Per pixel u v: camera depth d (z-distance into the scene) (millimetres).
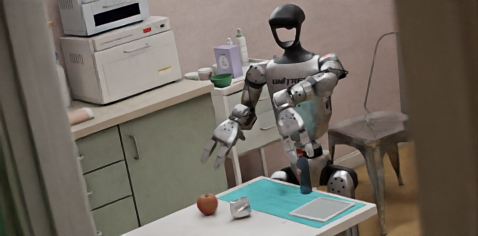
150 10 4598
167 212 4193
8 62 1550
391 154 5066
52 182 1613
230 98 4408
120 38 4154
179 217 3119
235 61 4612
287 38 5138
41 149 1593
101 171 3966
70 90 4370
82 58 4174
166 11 4654
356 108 5515
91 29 4133
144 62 4240
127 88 4203
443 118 773
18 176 1587
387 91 5655
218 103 4426
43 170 1600
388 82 5651
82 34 4160
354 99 5496
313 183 3464
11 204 1614
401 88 4815
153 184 4131
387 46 5610
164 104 4091
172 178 4187
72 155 1644
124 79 4188
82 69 4205
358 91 5508
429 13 749
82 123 3945
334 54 3302
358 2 5425
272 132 4585
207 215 3094
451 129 769
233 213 3004
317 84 3136
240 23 4935
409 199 4935
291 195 3134
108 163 3982
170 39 4309
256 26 5001
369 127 4748
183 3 4708
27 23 1562
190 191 4254
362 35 5475
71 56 4252
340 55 5388
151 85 4278
